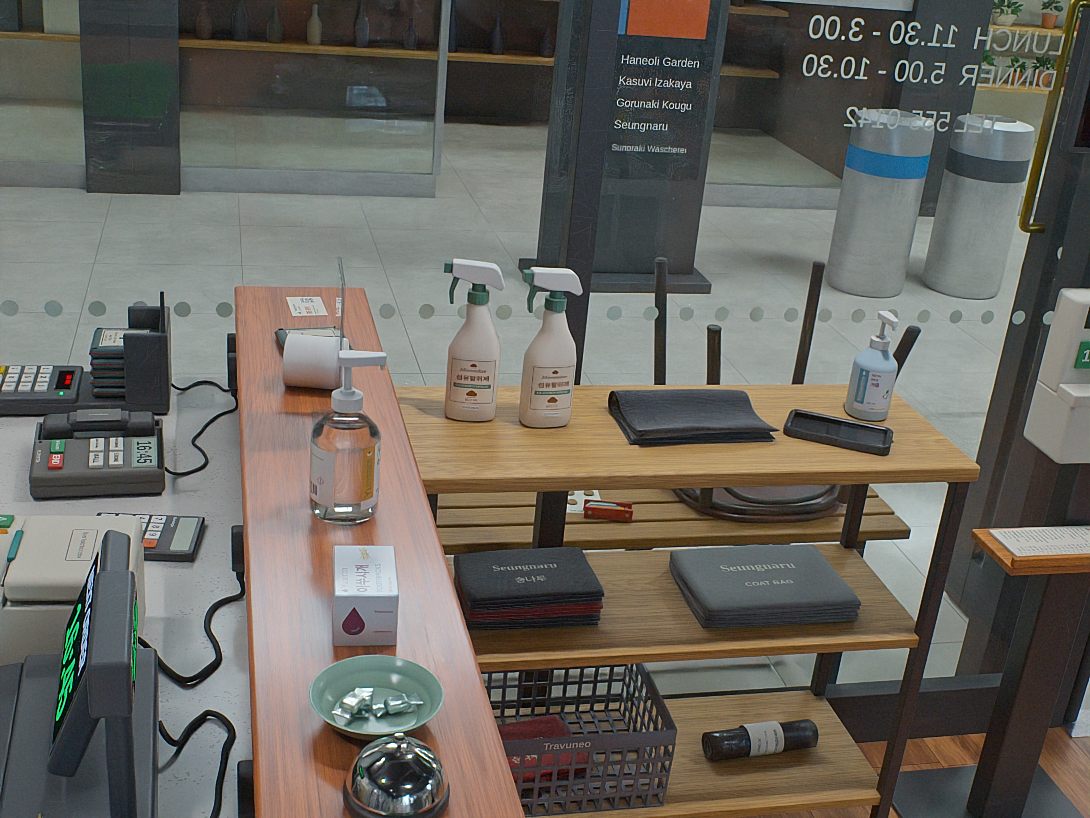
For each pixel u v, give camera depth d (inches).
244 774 46.00
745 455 85.22
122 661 39.07
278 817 40.71
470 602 87.37
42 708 49.81
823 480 84.51
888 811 98.42
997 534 93.67
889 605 95.99
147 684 51.76
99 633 40.23
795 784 98.24
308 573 53.89
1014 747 104.69
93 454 71.71
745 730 100.18
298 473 61.88
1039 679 102.24
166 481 73.41
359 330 79.61
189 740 53.42
